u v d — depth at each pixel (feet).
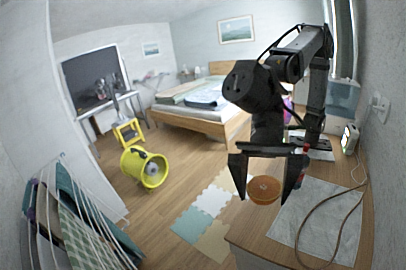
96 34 7.267
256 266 1.160
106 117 8.835
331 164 1.455
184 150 6.676
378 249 0.455
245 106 0.705
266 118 0.787
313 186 1.264
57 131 2.059
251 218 1.125
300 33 0.966
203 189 4.639
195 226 3.489
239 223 1.101
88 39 6.920
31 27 0.806
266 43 8.690
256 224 1.068
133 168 4.278
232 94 0.681
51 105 1.844
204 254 2.797
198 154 6.297
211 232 3.302
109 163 6.355
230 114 6.055
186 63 13.560
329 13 4.919
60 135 2.132
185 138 7.587
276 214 1.111
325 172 1.380
